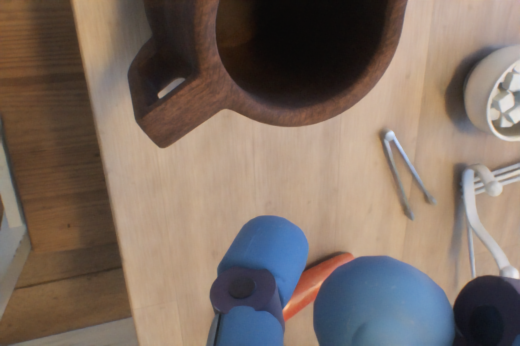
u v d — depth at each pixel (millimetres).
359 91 270
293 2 384
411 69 481
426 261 605
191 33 242
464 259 625
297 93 296
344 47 298
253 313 113
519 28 498
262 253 126
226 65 379
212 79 247
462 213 588
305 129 474
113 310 1410
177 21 270
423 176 545
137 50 396
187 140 443
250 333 109
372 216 548
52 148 705
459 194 573
